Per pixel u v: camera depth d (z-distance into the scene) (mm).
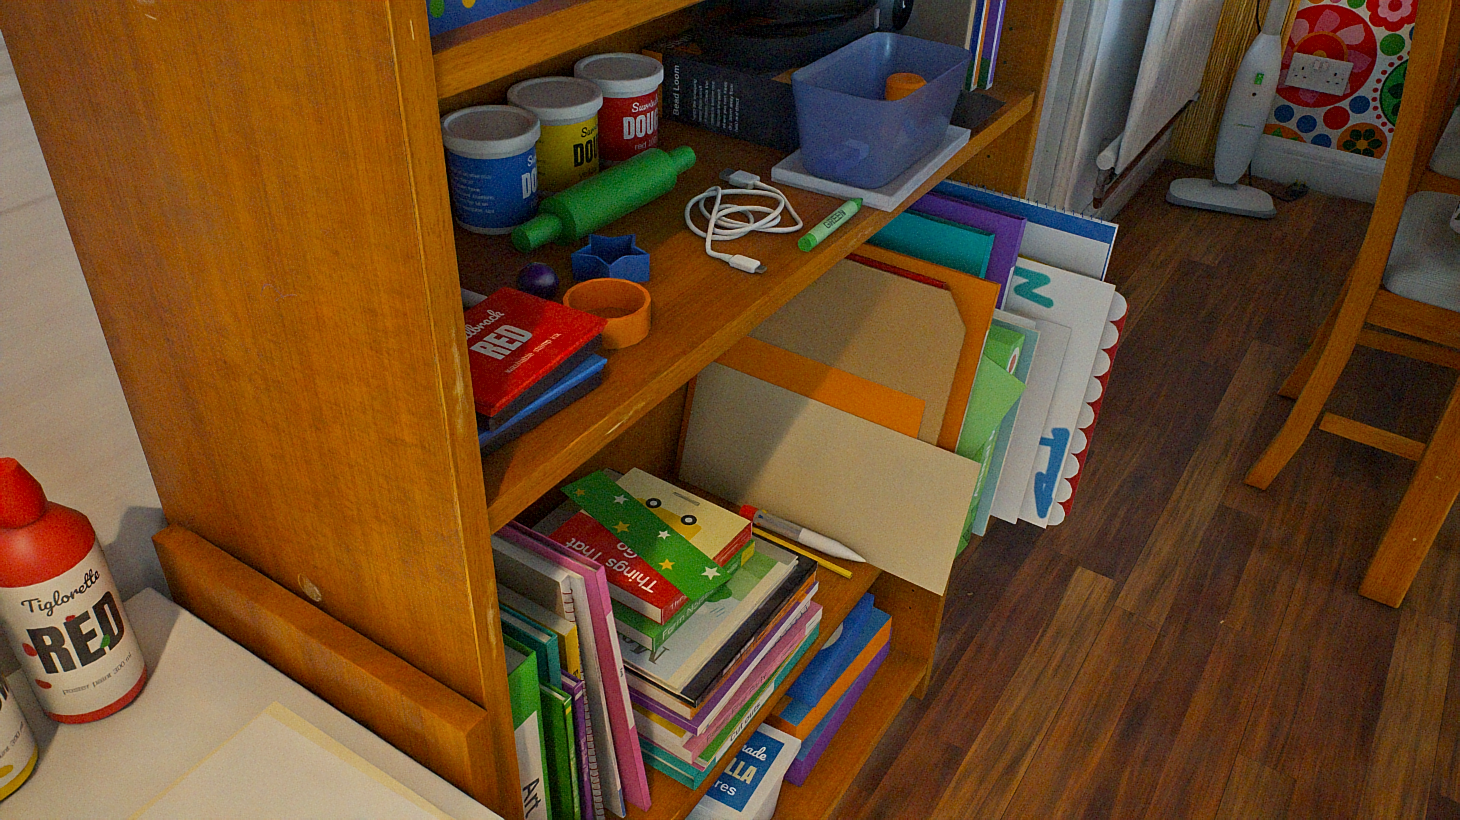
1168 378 2289
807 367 1170
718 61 949
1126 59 2527
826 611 1125
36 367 635
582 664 800
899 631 1544
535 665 659
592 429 615
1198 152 3188
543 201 780
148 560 744
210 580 679
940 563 1140
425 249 452
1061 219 1121
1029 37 1062
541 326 624
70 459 672
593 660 787
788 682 1060
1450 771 1513
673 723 928
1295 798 1470
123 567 730
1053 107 2265
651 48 972
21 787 598
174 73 489
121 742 623
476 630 577
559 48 486
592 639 773
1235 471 2041
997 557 1834
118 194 567
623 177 810
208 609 704
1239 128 2850
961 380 1104
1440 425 1595
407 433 522
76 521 590
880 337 1117
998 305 1148
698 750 942
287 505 628
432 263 458
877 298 1108
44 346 635
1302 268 2706
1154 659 1662
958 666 1639
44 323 630
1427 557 1865
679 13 1008
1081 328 1132
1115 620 1725
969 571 1805
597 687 808
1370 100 2934
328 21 417
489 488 570
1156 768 1503
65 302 636
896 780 1475
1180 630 1712
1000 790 1467
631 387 648
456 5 452
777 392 1195
